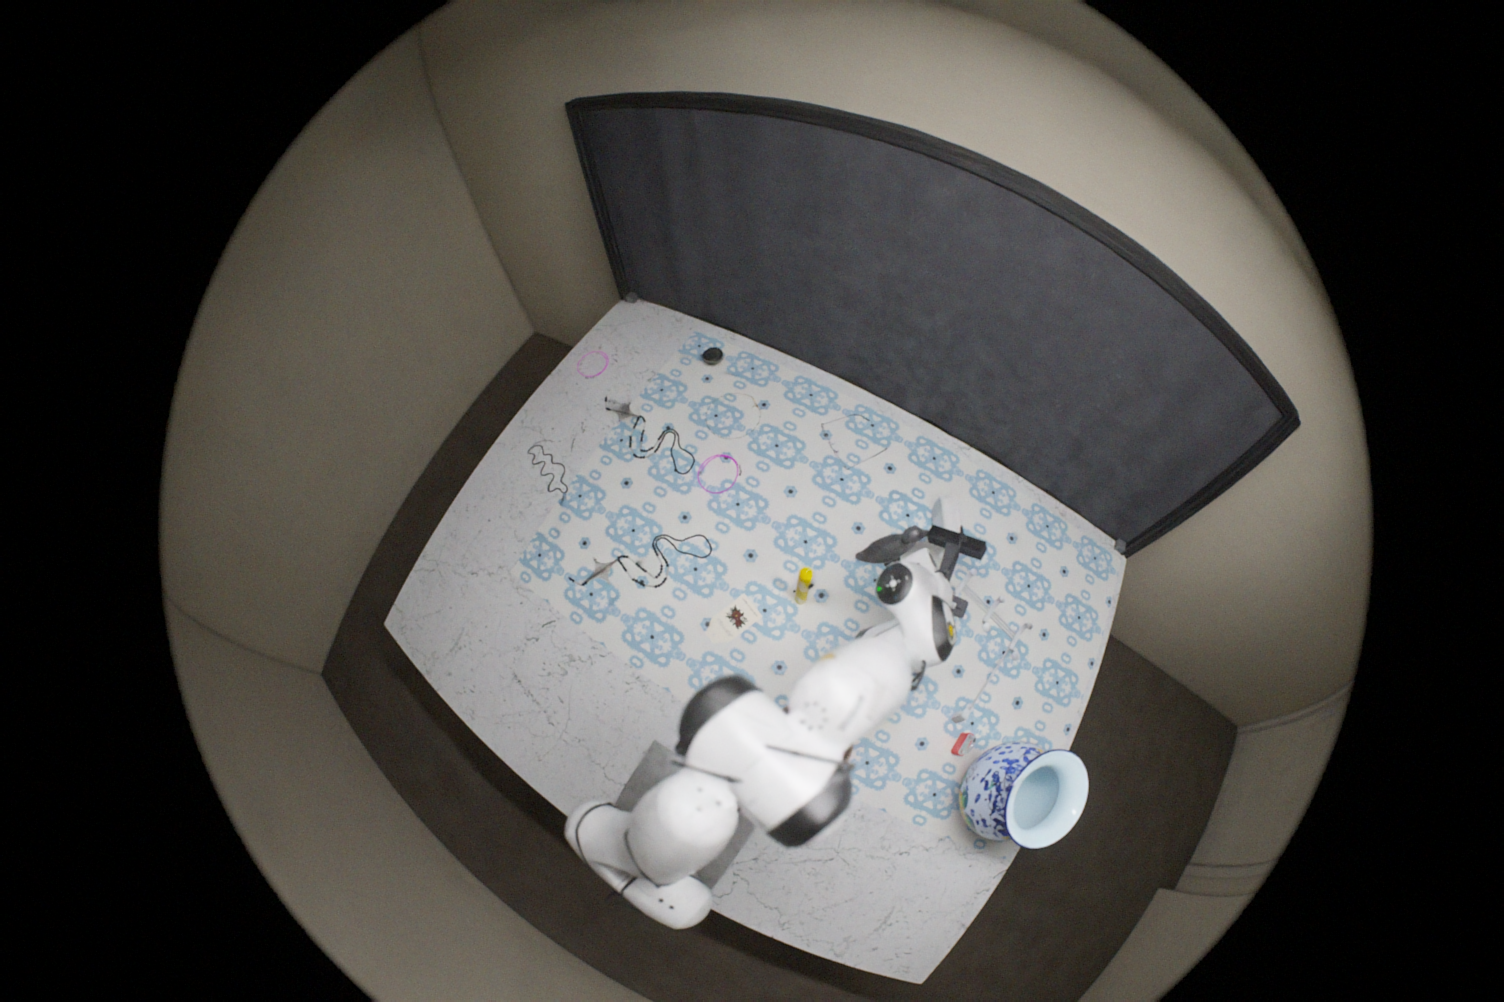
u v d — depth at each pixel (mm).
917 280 871
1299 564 660
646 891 517
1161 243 520
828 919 804
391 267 1336
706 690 495
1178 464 762
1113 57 218
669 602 1082
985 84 479
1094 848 1409
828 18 474
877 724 498
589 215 1375
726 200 927
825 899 825
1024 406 990
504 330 2252
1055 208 516
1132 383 715
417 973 541
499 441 1254
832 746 466
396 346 1615
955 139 637
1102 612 1038
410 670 1778
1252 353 411
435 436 2150
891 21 431
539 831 1544
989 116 544
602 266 1630
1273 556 763
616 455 1220
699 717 478
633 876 526
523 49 659
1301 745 713
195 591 645
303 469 1337
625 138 835
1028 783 847
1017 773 707
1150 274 482
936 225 726
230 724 603
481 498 1189
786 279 1079
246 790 456
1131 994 583
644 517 1156
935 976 1246
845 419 1245
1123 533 1070
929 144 549
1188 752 1505
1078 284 638
